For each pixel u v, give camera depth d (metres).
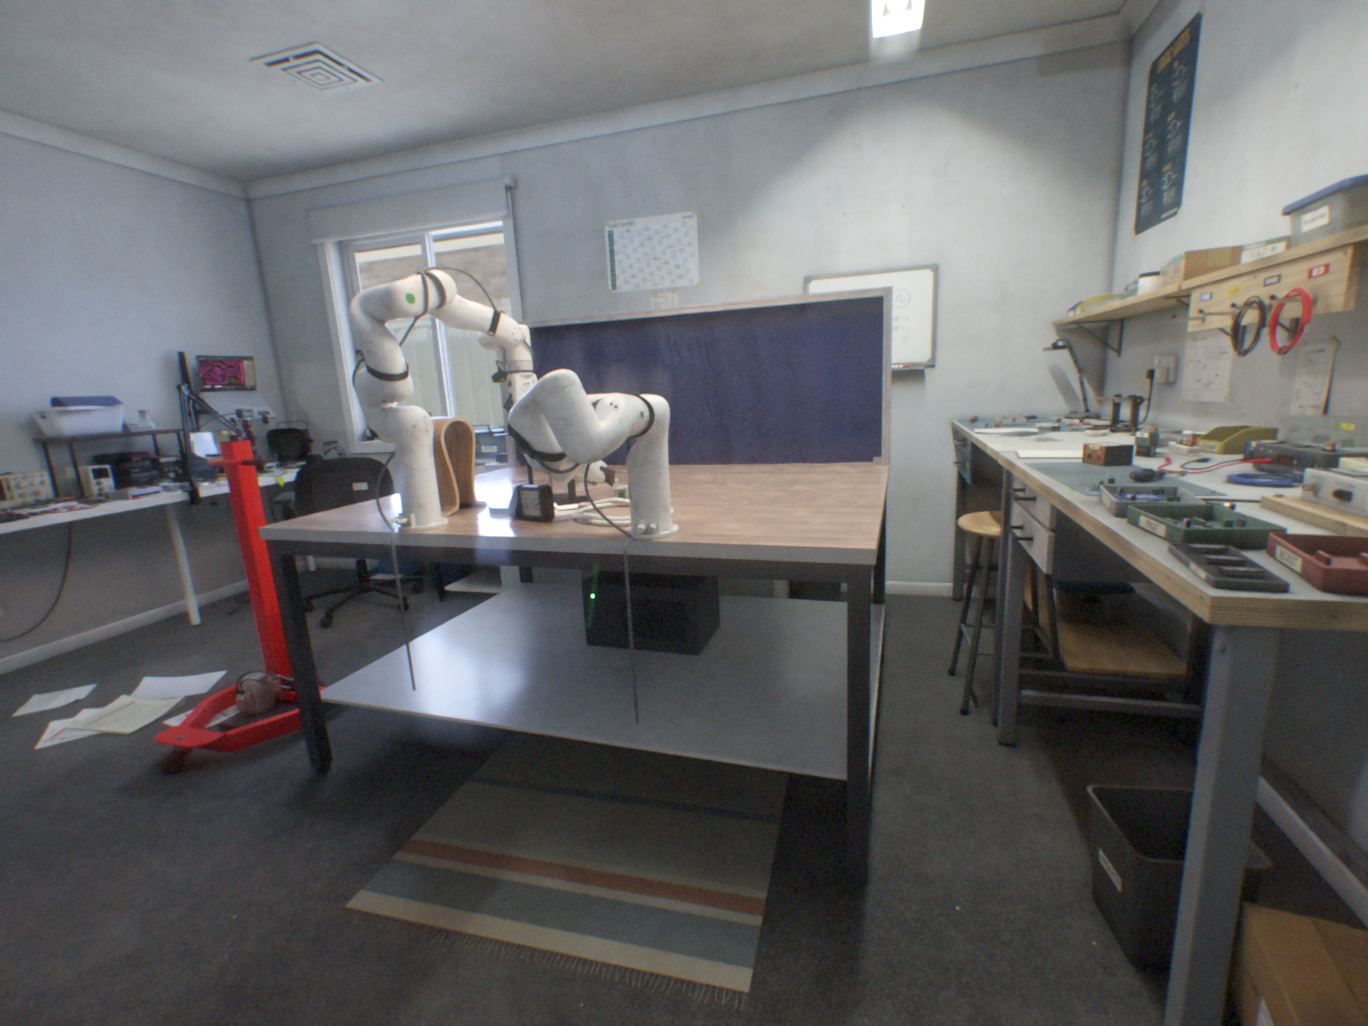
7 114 2.776
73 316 3.060
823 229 2.983
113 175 3.212
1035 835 1.525
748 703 1.753
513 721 1.723
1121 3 2.388
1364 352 1.279
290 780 1.907
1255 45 1.669
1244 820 0.687
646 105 3.025
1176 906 1.129
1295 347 1.492
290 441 3.956
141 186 3.333
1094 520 0.974
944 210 2.822
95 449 3.152
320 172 3.655
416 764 1.956
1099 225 2.669
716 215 3.110
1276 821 1.522
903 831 1.561
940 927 1.287
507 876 1.478
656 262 3.244
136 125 2.970
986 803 1.646
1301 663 1.457
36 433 2.931
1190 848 0.738
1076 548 1.363
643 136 3.131
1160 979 1.155
